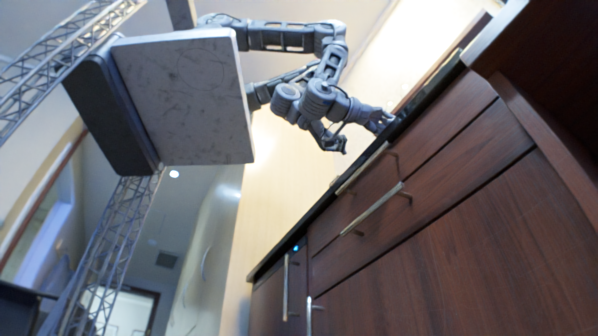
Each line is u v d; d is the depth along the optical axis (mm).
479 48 386
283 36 904
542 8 330
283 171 1737
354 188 717
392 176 604
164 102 872
